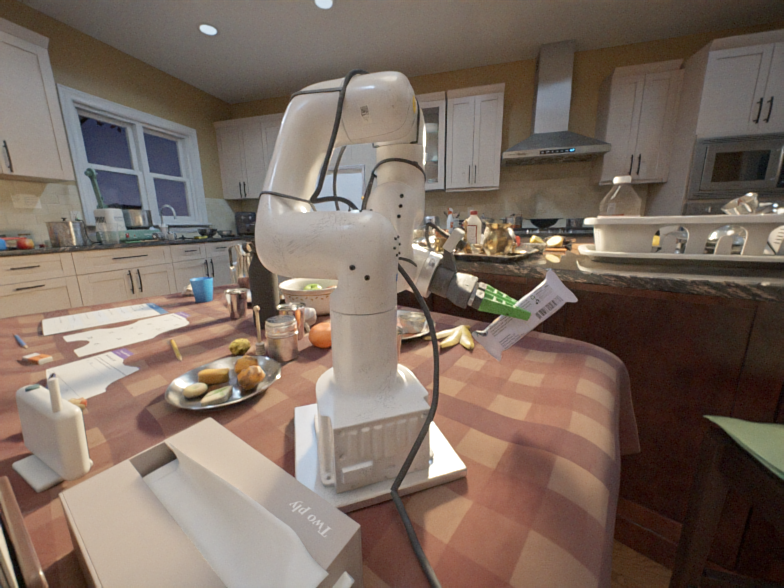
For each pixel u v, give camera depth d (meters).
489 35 2.737
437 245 1.084
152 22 2.484
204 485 0.267
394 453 0.316
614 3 2.360
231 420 0.444
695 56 2.472
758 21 2.607
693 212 2.509
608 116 2.802
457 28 2.630
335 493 0.305
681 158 2.594
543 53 2.895
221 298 1.197
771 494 0.506
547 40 2.828
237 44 2.805
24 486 0.331
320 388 0.361
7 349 0.704
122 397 0.508
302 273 0.342
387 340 0.337
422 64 3.216
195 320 0.916
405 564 0.251
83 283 2.172
